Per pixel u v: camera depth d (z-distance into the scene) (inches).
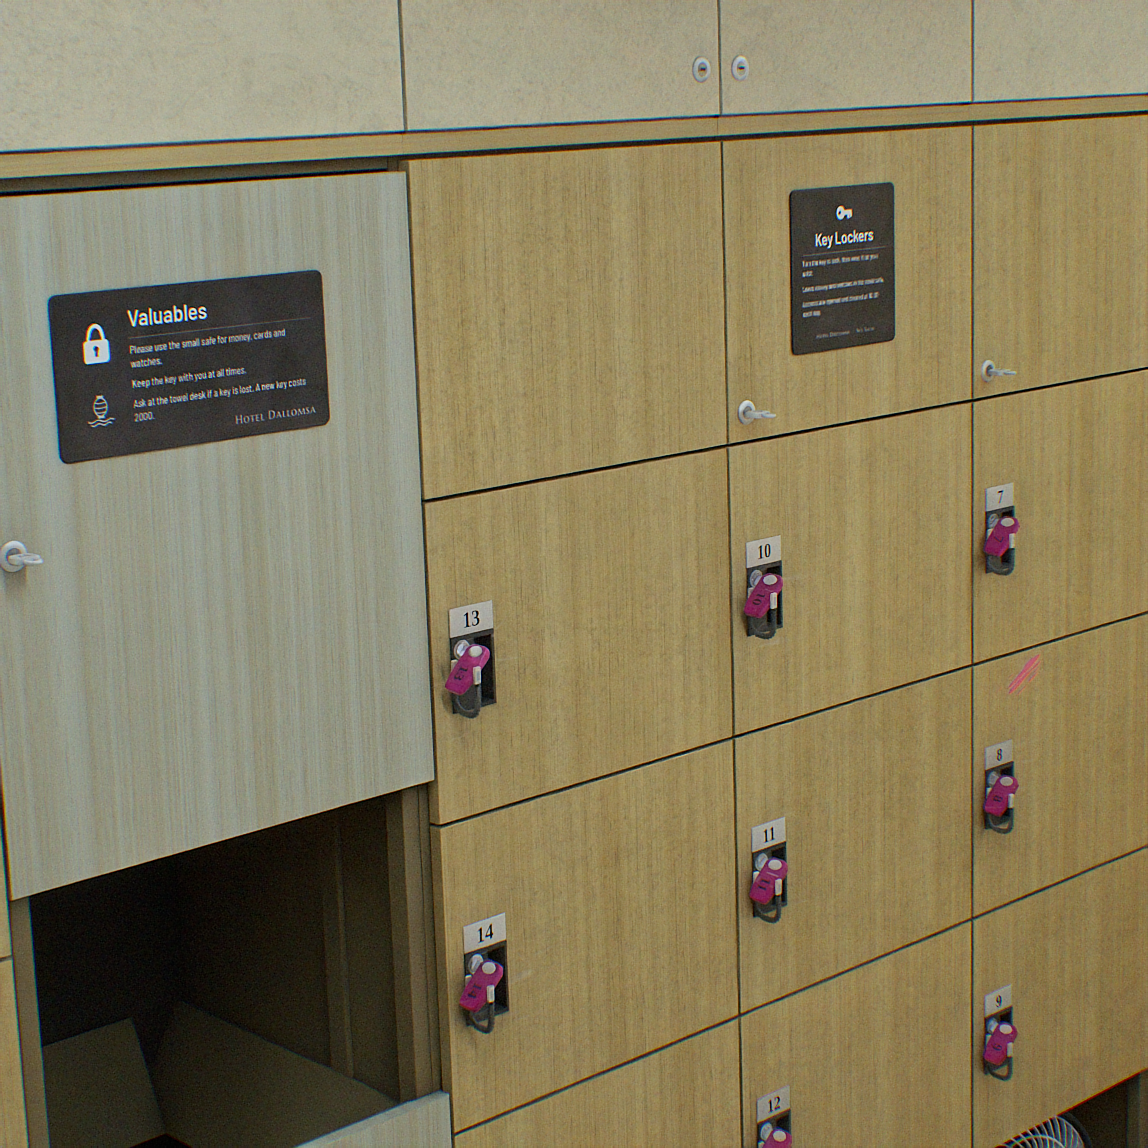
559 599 101.19
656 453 104.07
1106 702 130.34
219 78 86.31
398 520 94.63
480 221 95.57
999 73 117.04
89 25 82.43
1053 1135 136.62
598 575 102.59
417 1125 99.44
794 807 113.45
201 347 87.09
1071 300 123.47
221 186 86.96
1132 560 130.32
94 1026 111.52
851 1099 119.32
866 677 115.91
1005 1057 128.46
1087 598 127.85
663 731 106.60
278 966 108.03
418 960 99.37
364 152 91.48
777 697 111.61
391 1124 98.44
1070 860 129.89
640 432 103.24
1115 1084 141.15
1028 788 126.35
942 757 120.88
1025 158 119.31
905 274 114.08
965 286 117.33
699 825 109.02
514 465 98.48
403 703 96.00
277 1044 108.84
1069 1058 132.28
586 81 98.51
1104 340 125.92
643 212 101.69
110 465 85.24
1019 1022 128.52
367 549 93.74
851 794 116.26
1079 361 124.63
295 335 89.90
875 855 118.16
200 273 86.81
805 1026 116.10
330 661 93.18
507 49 95.40
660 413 103.93
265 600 90.67
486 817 99.90
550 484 100.00
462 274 95.28
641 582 104.45
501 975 99.32
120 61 83.44
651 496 104.20
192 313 86.64
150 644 87.36
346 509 92.77
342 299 91.36
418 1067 100.13
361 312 92.06
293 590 91.51
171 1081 112.77
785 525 110.46
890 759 118.01
